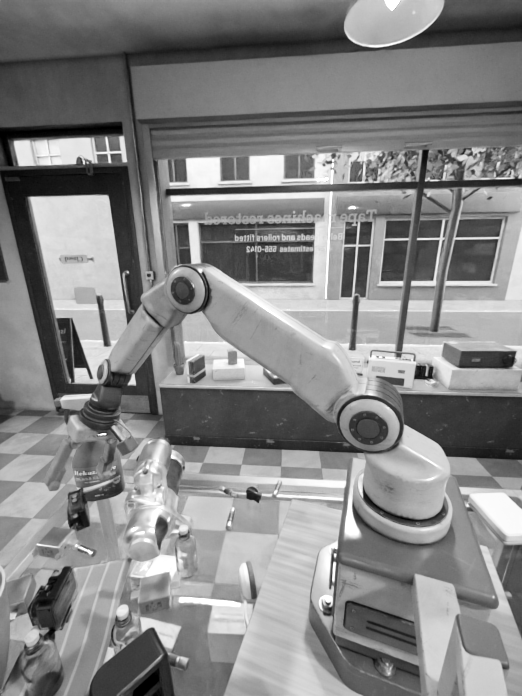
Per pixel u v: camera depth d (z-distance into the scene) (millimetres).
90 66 2281
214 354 5033
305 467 2335
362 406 372
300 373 404
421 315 8031
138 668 350
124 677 343
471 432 2368
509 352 2243
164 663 364
